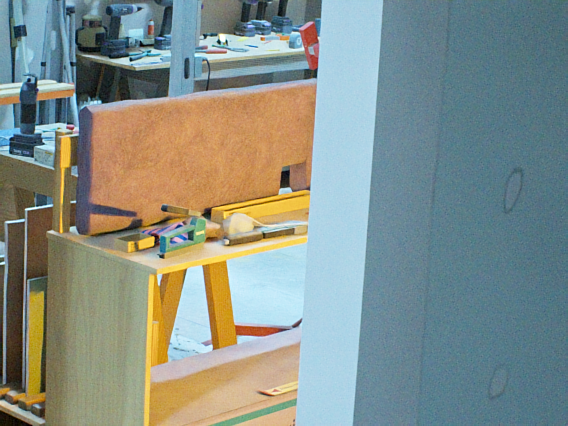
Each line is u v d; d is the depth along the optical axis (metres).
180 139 4.971
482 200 3.363
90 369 4.797
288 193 5.329
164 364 5.237
